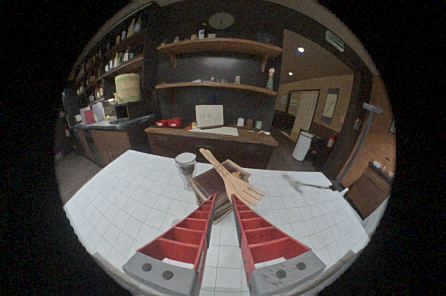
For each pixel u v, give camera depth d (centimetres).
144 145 88.0
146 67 63.4
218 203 25.3
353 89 65.8
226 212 31.2
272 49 54.1
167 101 99.4
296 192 43.9
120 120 66.6
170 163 57.8
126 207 26.0
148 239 19.4
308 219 28.9
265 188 47.2
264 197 42.0
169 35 60.6
